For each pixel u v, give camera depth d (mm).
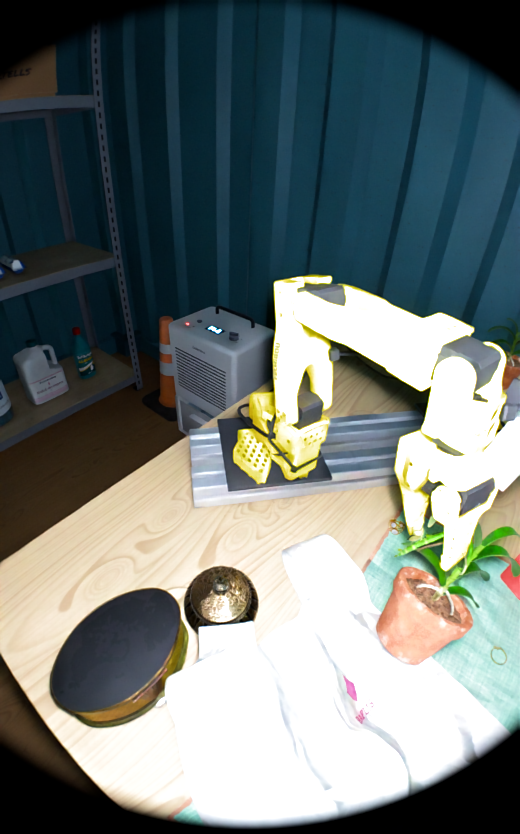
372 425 557
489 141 779
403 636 289
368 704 298
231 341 1221
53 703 290
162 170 1472
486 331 973
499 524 463
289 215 1244
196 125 1299
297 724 260
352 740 231
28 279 1274
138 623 288
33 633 338
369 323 248
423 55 753
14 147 1376
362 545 438
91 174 1684
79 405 1680
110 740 271
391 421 576
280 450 409
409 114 864
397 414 581
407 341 223
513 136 737
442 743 262
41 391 1620
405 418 577
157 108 1329
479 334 989
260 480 445
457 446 220
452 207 904
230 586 339
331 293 297
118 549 422
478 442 221
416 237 982
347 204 1063
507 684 306
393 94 861
